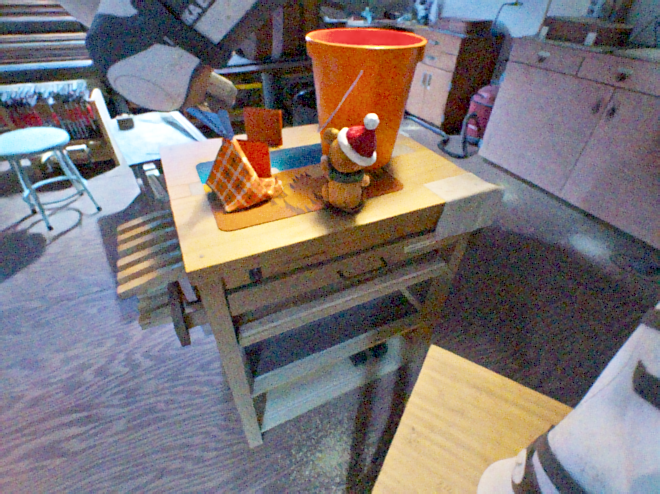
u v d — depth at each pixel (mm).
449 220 789
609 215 1970
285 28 1648
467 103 3125
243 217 670
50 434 1090
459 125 3251
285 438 1097
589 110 1922
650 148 1722
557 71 2038
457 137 3166
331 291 845
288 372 939
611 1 2093
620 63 1730
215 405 1175
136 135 1851
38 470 1012
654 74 1635
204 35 250
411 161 894
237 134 3094
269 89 1925
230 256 583
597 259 1836
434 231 810
